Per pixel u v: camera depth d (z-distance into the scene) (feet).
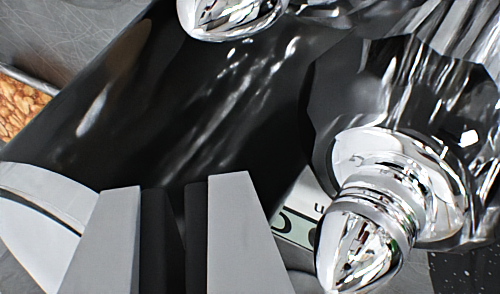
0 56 1.566
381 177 0.668
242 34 0.554
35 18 1.450
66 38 1.445
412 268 1.400
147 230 0.262
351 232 0.645
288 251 1.526
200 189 0.269
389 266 0.650
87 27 1.402
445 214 0.682
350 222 0.648
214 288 0.236
